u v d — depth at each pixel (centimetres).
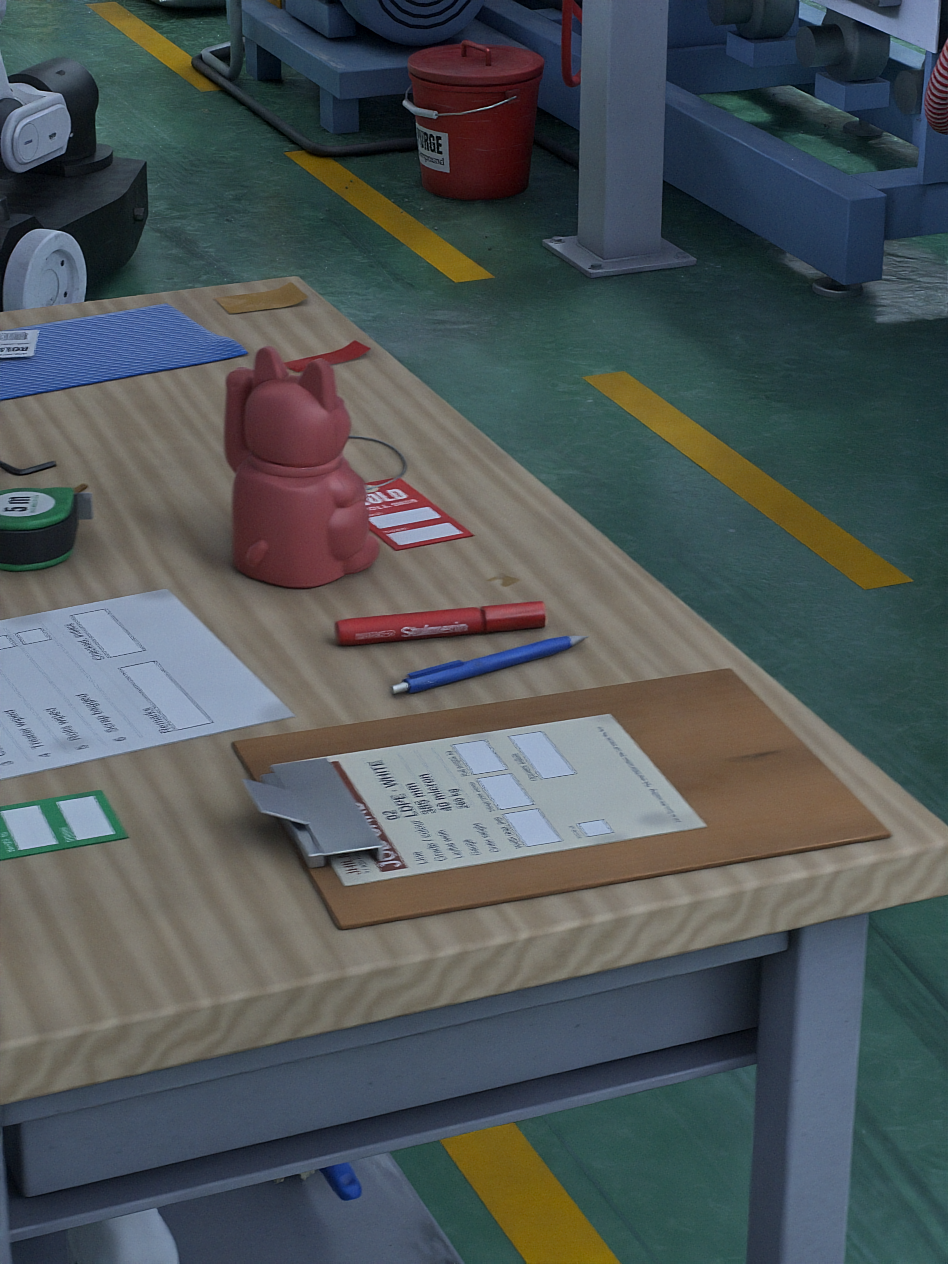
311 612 189.8
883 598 408.0
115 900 155.8
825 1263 175.5
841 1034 168.8
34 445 216.7
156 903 155.6
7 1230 151.2
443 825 162.7
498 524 203.4
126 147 618.2
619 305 524.5
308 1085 162.5
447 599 191.8
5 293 490.7
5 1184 160.5
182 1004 146.5
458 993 152.8
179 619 188.4
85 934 152.6
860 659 389.8
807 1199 172.9
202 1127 160.7
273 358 191.3
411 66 578.3
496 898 155.6
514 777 168.0
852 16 537.9
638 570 196.3
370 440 218.1
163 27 718.0
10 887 157.0
